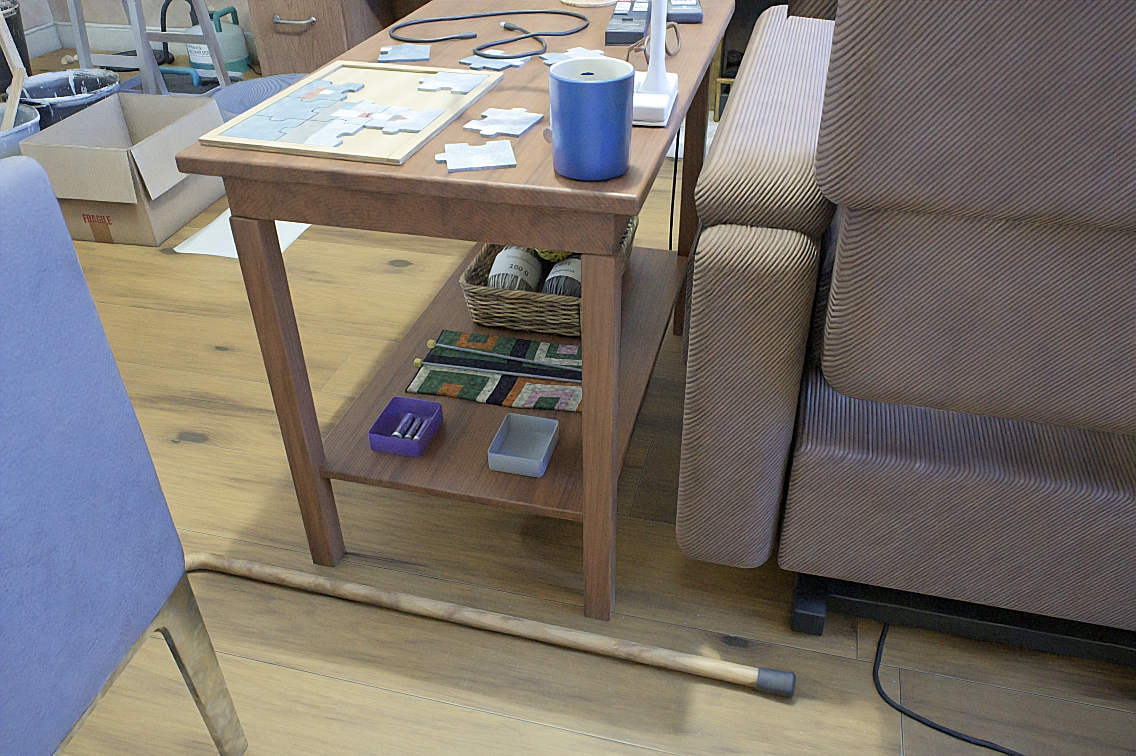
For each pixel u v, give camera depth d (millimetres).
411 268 2044
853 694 1108
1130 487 952
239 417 1592
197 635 932
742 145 945
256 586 1267
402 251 2115
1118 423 866
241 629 1205
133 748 1062
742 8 2622
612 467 1056
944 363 869
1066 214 732
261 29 2964
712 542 1109
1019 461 989
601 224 886
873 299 842
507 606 1230
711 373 975
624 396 1327
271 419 1586
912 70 685
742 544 1098
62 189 2091
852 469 1008
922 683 1120
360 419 1291
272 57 3009
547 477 1182
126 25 3544
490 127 975
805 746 1052
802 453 1015
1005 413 893
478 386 1345
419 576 1278
